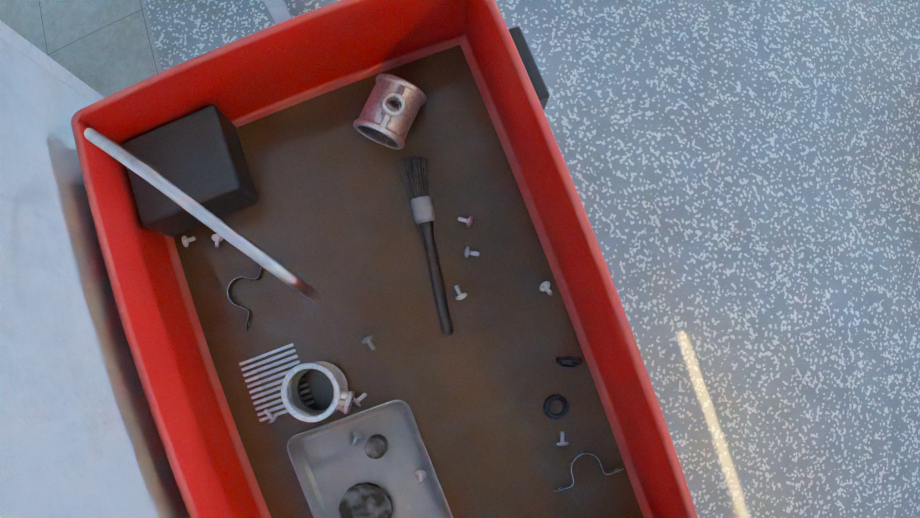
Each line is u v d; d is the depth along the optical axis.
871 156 1.667
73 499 0.571
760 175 1.659
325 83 0.974
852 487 1.566
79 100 0.913
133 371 0.812
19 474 0.504
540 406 0.926
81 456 0.617
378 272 0.946
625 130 1.670
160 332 0.817
